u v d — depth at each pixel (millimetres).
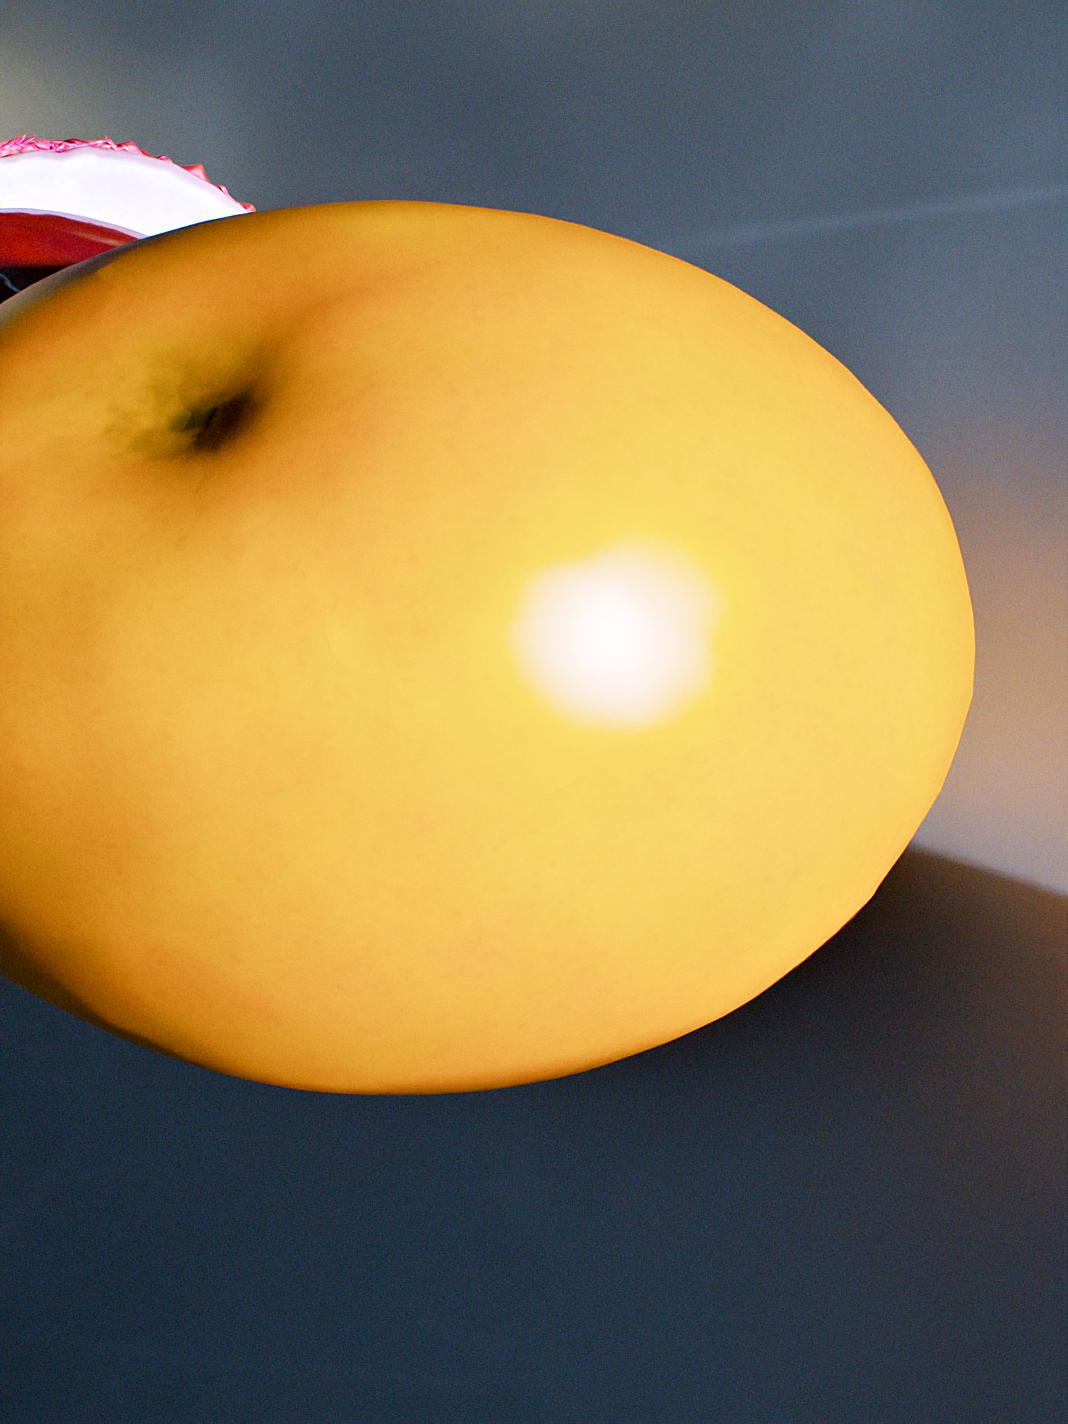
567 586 137
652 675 139
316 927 142
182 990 148
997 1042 184
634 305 148
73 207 205
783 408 149
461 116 217
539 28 216
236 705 137
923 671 153
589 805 140
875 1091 186
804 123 205
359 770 137
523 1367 191
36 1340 207
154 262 154
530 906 142
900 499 154
